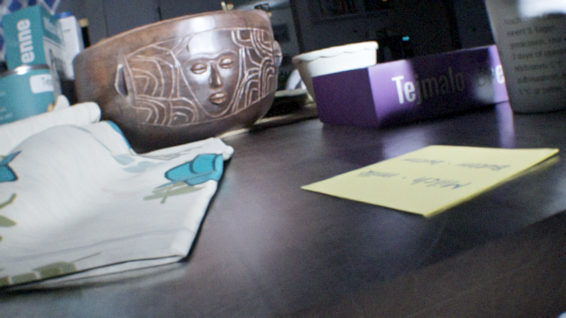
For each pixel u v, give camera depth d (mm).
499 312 114
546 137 206
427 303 107
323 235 142
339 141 321
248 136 474
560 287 120
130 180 270
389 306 104
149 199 221
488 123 276
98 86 457
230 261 135
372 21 5012
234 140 463
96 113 441
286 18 10207
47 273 137
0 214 181
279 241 145
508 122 266
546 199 128
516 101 287
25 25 456
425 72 337
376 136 311
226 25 465
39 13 460
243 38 480
